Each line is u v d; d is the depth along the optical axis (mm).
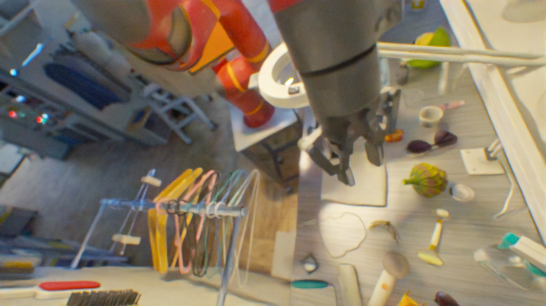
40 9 2251
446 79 691
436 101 710
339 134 227
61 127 3841
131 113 3018
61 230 3279
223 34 772
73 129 3918
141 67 1525
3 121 3998
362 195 659
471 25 356
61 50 2104
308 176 799
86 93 2326
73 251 2099
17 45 2078
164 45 215
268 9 3586
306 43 161
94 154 4130
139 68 1520
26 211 3934
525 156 248
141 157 3197
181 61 362
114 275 754
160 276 868
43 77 2226
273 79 396
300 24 152
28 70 2131
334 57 161
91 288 413
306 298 615
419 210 589
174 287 723
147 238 2283
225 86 833
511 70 313
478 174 561
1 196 5838
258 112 1082
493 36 349
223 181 2159
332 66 180
